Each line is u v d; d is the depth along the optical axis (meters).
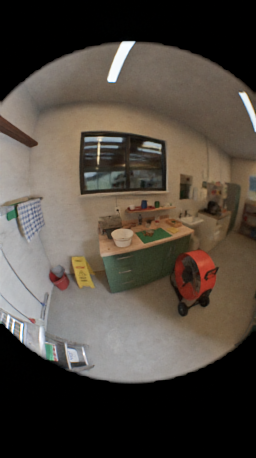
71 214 1.229
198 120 1.170
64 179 1.084
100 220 1.150
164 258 1.214
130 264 1.035
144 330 0.602
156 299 1.045
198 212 2.122
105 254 0.864
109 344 0.396
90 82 0.438
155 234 1.207
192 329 0.468
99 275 1.493
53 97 0.444
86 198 1.253
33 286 0.595
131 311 0.881
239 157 1.983
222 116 0.727
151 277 1.256
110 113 1.003
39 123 0.649
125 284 1.111
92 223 1.365
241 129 0.711
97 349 0.297
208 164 1.893
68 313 0.687
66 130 0.885
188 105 0.844
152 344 0.399
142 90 0.699
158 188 1.634
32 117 0.473
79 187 1.184
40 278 0.811
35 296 0.505
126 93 0.768
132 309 0.912
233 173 2.490
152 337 0.495
